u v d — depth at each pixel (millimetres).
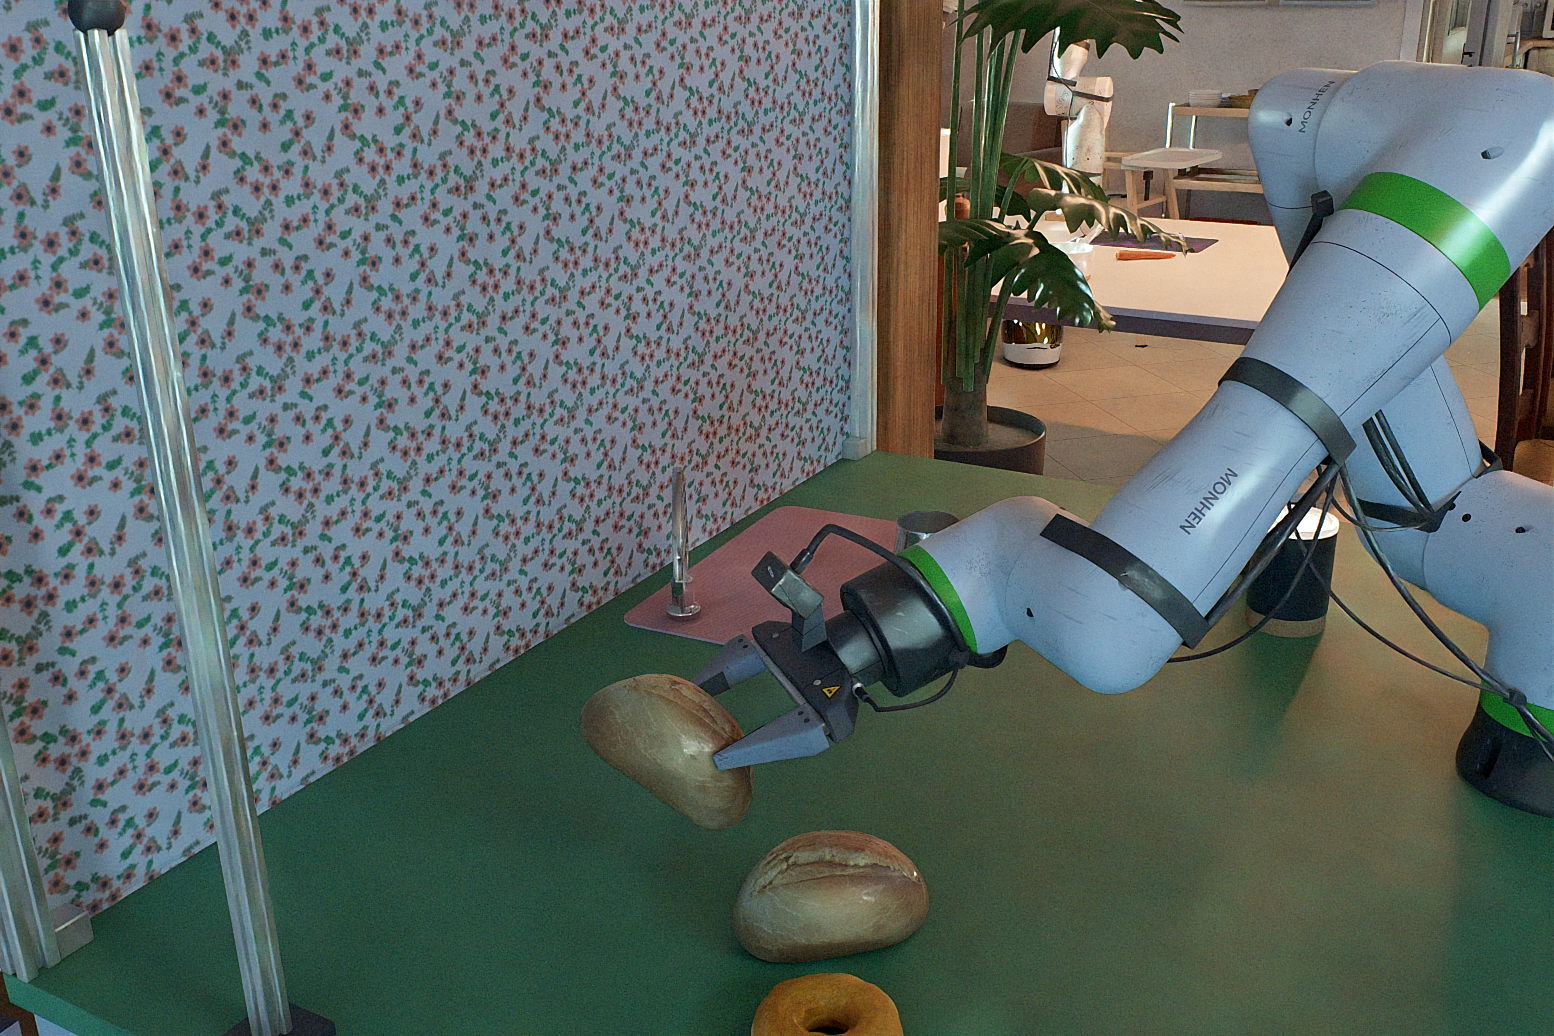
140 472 1146
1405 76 1096
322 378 1292
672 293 1748
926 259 2412
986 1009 1052
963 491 2067
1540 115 1011
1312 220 1090
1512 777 1284
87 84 793
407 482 1407
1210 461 1031
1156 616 1023
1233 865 1212
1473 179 1011
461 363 1446
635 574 1777
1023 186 6949
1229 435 1034
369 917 1167
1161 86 7327
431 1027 1045
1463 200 1011
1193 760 1370
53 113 1035
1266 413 1031
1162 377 5711
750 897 1096
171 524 885
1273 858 1221
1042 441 3054
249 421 1230
